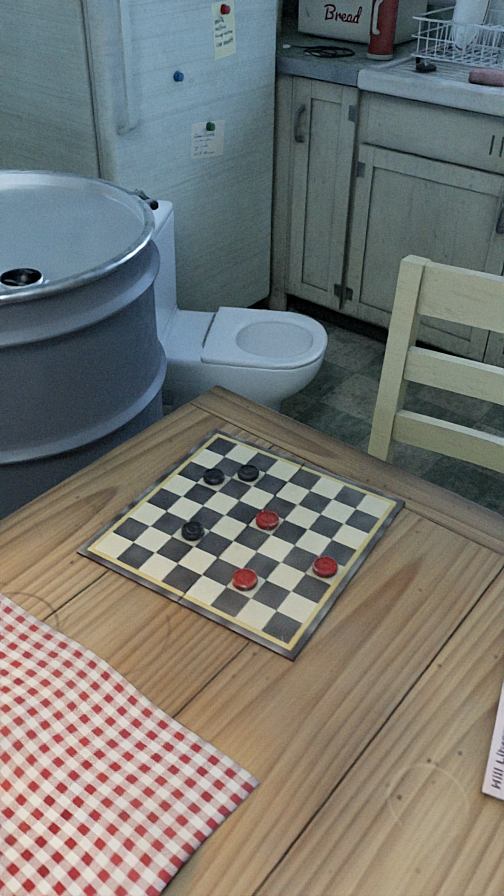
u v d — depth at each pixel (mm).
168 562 931
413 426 1264
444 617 876
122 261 1345
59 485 1046
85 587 904
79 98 2047
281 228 2838
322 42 2650
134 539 961
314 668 819
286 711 777
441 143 2309
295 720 769
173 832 676
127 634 850
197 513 1000
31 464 1436
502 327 1133
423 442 1272
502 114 2105
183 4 2062
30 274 1328
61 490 1038
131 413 1519
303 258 2822
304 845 673
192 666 818
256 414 1184
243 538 965
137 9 1954
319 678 809
